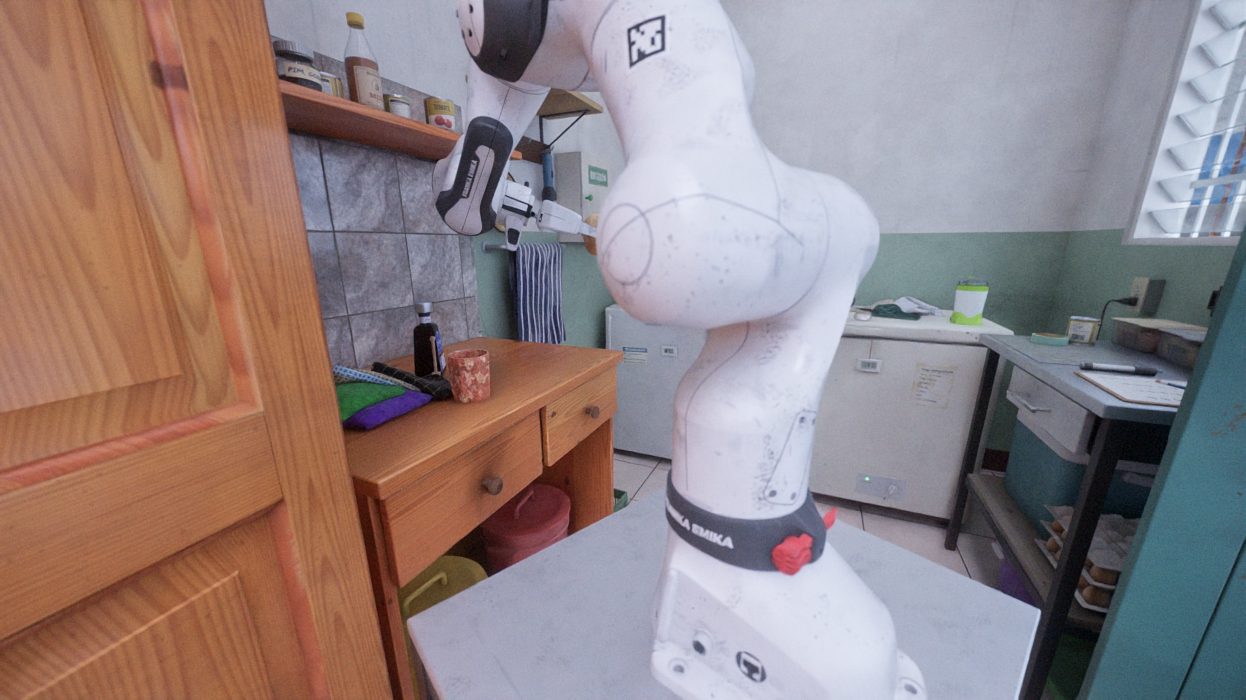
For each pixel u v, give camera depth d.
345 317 1.079
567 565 0.470
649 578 0.451
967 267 2.160
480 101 0.573
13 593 0.298
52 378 0.307
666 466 2.379
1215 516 0.706
